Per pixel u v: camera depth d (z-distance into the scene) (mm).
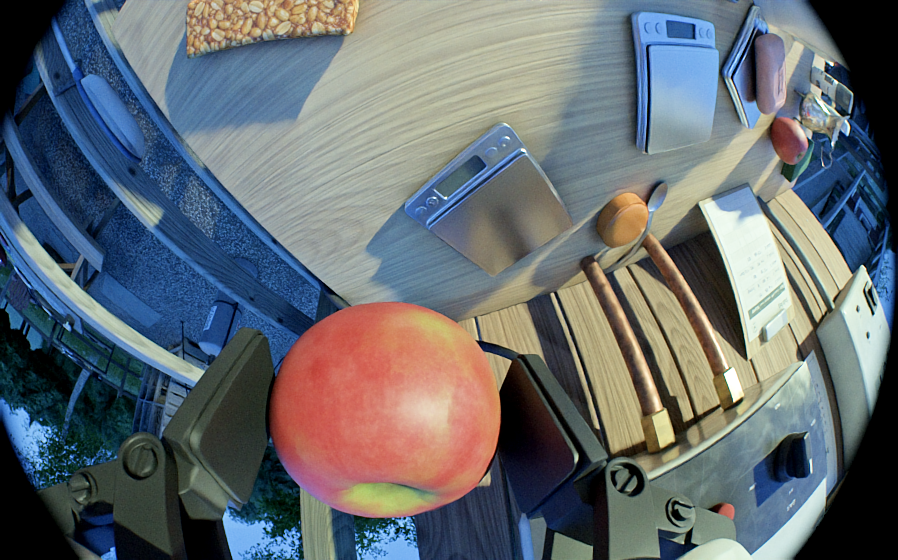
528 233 229
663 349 238
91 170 538
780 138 99
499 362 324
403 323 60
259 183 179
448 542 197
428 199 199
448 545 194
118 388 2468
